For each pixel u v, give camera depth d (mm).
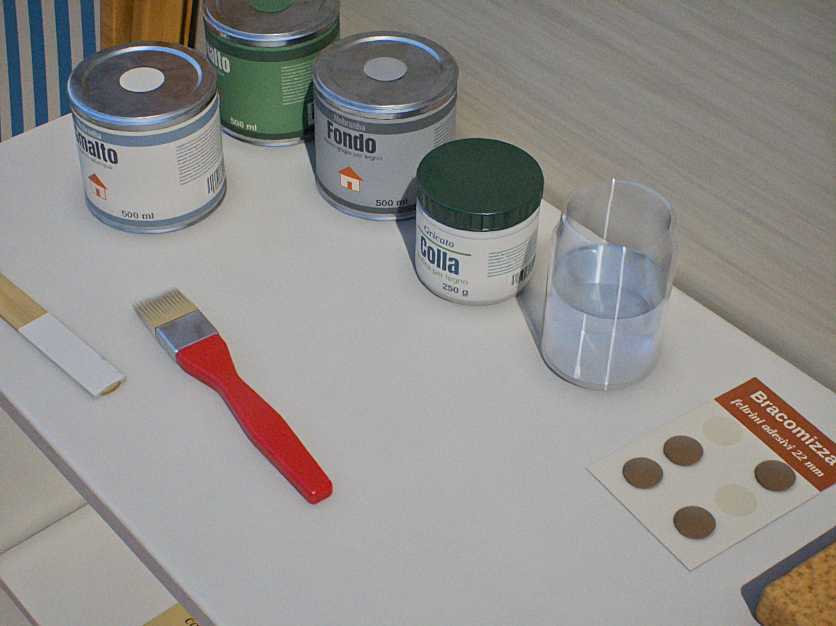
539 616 720
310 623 715
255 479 784
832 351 841
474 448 804
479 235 852
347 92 905
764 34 775
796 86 773
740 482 787
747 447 806
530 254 885
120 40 1089
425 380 843
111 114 883
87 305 887
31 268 912
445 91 910
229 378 826
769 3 763
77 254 922
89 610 1153
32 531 1207
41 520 1207
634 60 860
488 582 735
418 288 903
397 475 788
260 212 958
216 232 941
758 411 827
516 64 947
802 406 832
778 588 702
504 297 890
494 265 868
